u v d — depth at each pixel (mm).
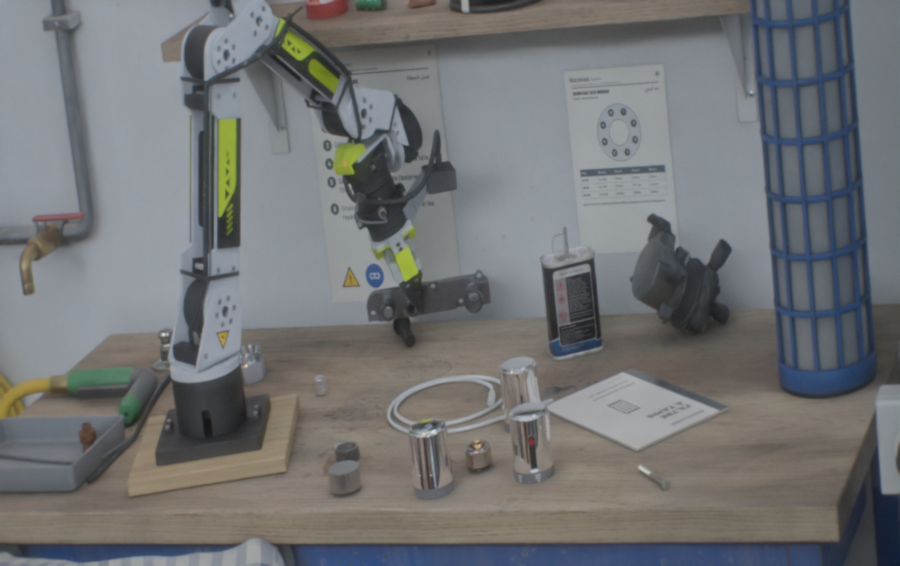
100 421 3329
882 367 3108
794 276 3033
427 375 3359
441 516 2942
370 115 3316
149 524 3091
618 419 3088
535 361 3116
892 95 3261
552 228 3480
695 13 3152
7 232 3766
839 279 3021
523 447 2955
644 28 3361
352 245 3596
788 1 2942
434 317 3579
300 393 3379
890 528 3313
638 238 3436
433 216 3539
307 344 3558
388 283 3590
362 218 3364
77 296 3785
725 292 3412
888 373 3088
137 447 3296
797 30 2953
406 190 3544
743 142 3350
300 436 3232
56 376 3524
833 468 2854
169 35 3620
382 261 3585
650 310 3458
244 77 3594
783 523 2789
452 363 3385
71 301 3791
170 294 3726
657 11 3170
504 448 3078
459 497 2962
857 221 3029
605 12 3195
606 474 2950
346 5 3414
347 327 3596
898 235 3305
